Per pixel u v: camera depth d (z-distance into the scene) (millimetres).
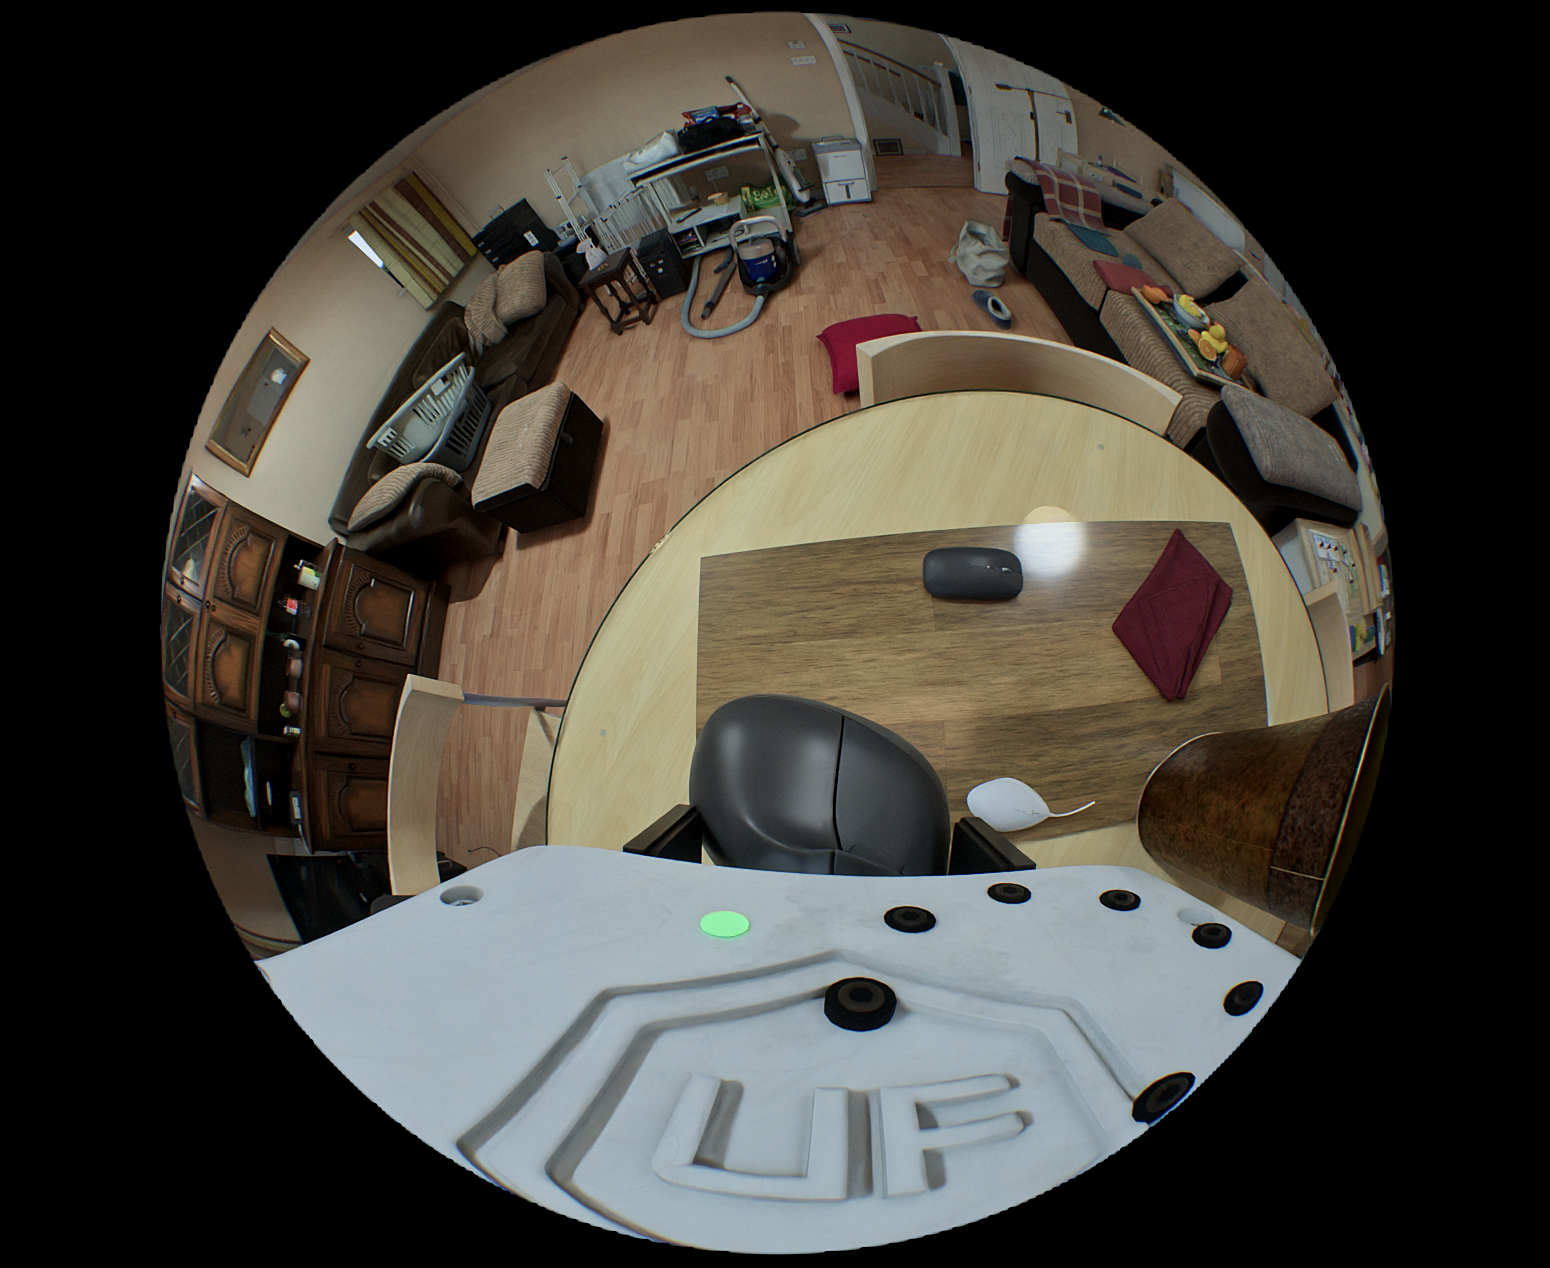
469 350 1803
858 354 485
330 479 1268
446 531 1403
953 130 1589
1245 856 132
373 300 1152
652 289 1981
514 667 1510
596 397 1790
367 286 1045
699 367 1647
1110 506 396
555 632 1488
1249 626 302
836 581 452
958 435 466
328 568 1061
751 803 100
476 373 1768
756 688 447
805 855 84
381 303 1227
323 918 541
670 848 89
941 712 393
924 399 490
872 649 425
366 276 990
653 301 1876
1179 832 228
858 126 1297
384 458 1408
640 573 532
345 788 1051
